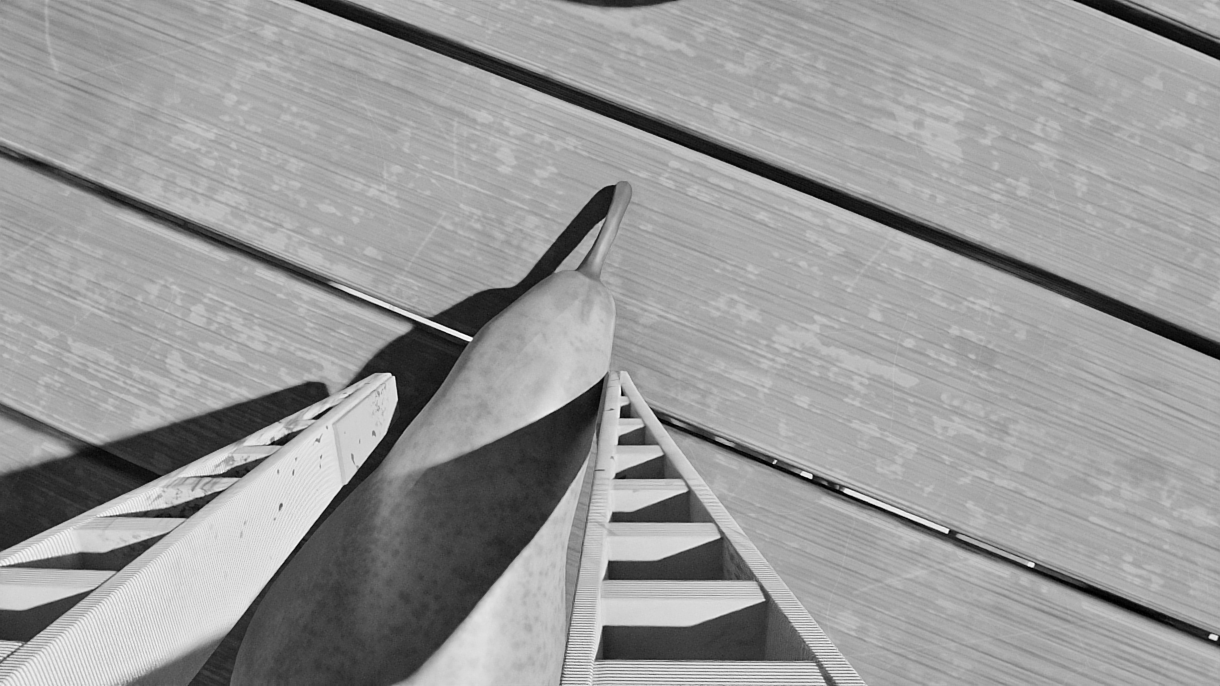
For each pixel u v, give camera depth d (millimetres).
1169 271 170
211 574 88
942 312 174
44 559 83
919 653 179
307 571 128
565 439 138
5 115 188
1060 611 176
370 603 119
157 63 184
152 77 184
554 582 138
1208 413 171
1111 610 176
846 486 179
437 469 130
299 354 186
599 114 179
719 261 177
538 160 179
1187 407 172
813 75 173
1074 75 169
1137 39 168
